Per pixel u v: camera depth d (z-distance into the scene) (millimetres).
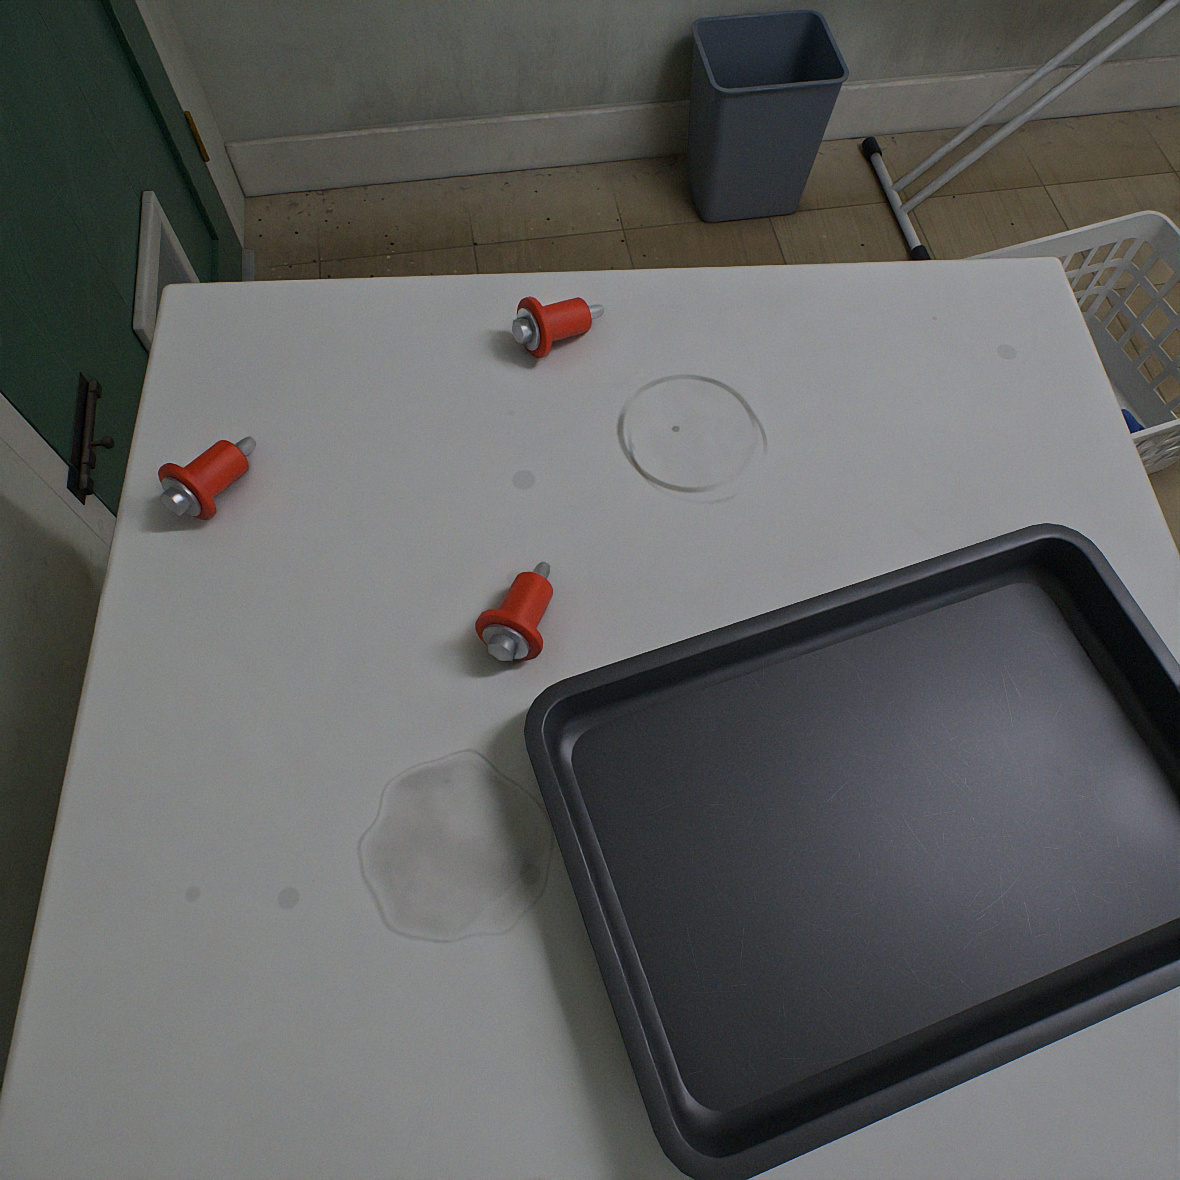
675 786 419
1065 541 452
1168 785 424
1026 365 543
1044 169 1881
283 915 393
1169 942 388
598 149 1824
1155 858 409
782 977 383
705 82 1568
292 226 1753
